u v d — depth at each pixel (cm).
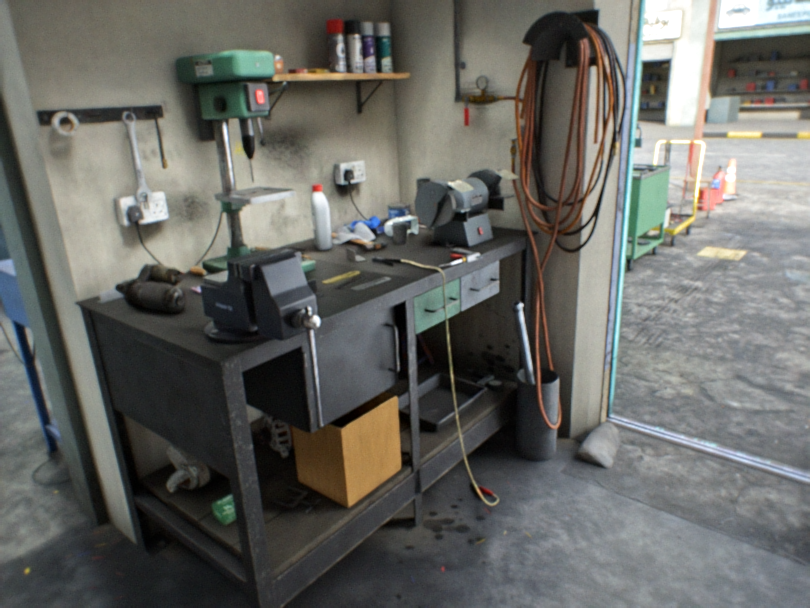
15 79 165.0
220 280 147.3
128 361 172.4
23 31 158.9
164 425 169.1
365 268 202.2
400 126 277.0
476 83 239.4
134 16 179.9
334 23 224.2
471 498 230.5
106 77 176.9
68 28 166.9
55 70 166.3
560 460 251.5
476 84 239.5
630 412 286.1
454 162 263.6
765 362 329.8
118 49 178.1
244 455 147.5
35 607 188.9
